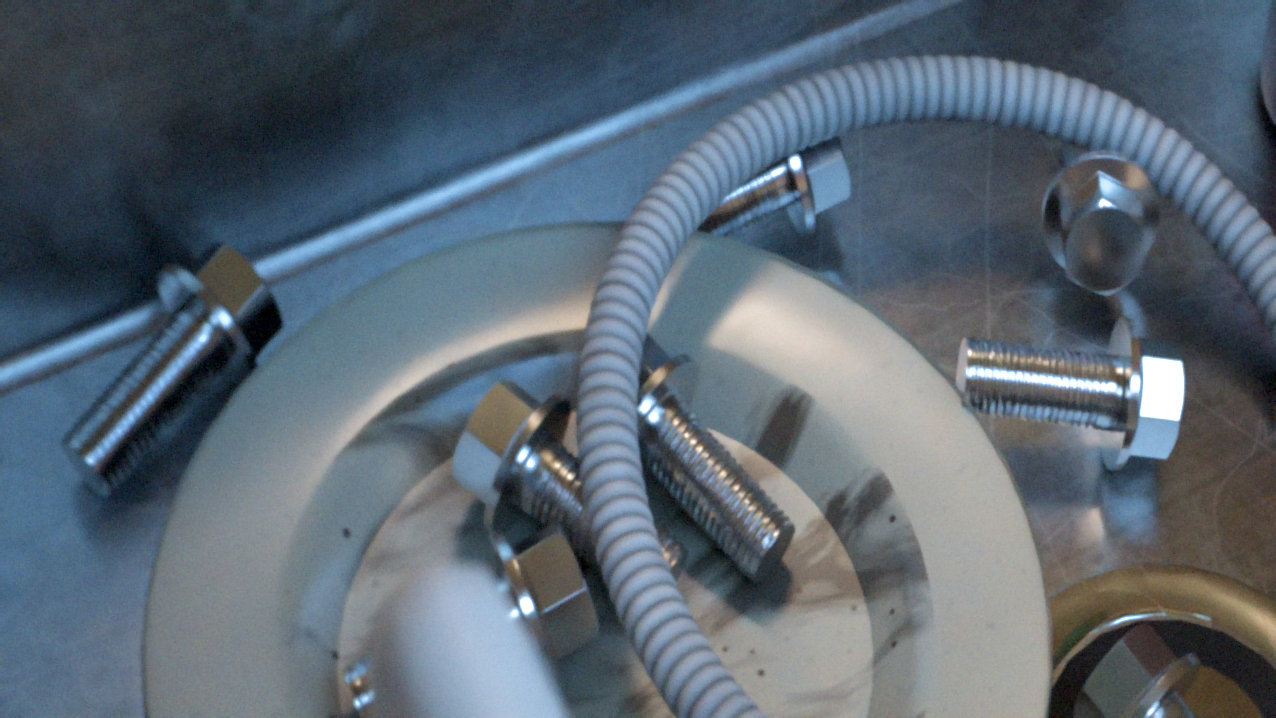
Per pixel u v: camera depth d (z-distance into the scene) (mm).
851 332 638
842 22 722
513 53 660
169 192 620
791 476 625
